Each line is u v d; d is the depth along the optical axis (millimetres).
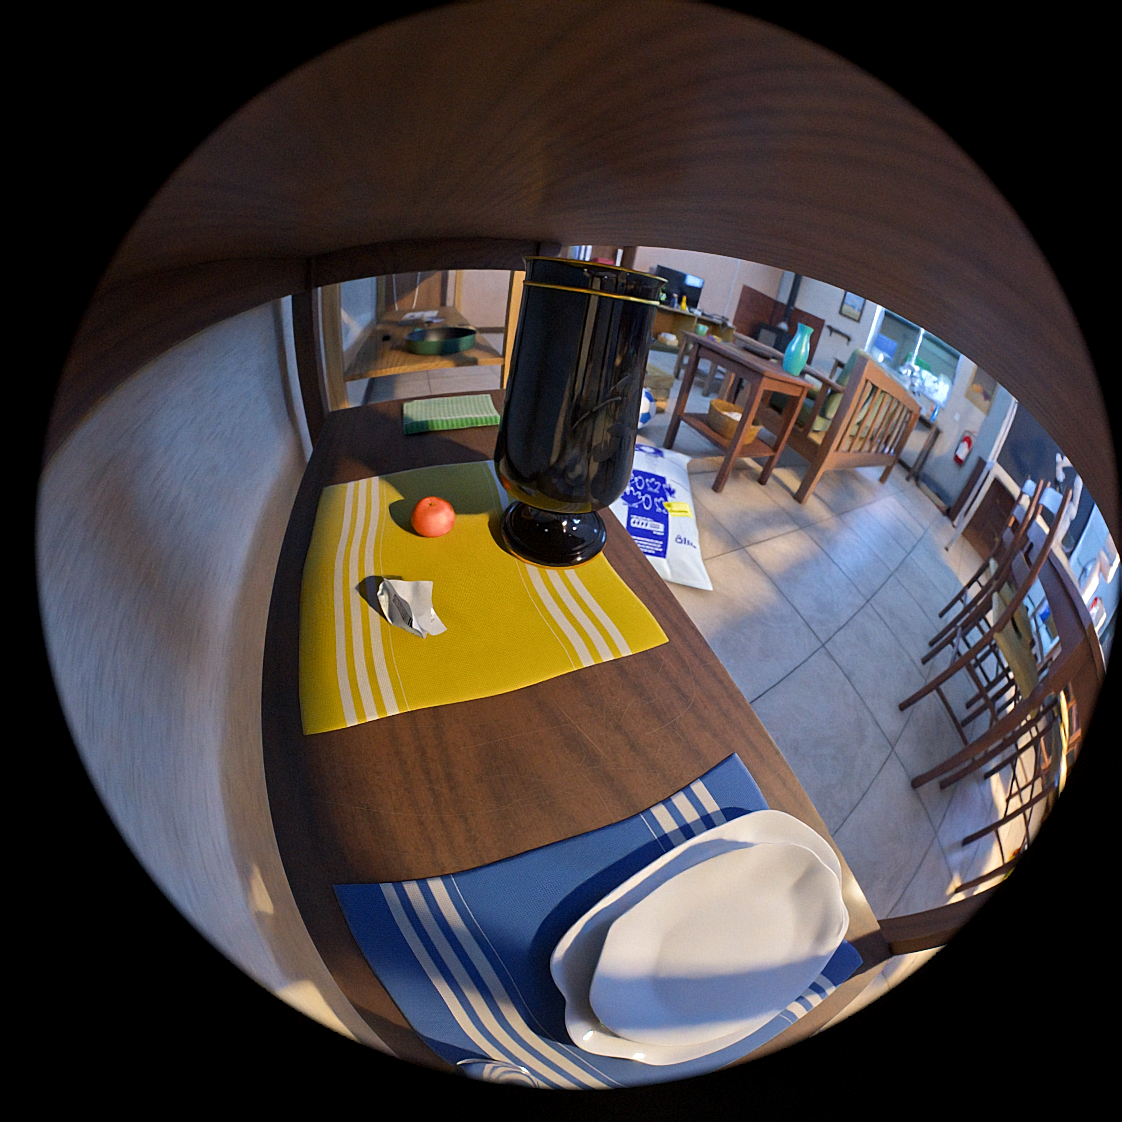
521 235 437
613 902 144
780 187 69
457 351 913
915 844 316
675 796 219
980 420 1761
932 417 2198
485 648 298
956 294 50
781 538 1245
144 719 65
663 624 350
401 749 215
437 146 71
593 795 217
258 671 295
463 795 200
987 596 560
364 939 80
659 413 1982
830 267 142
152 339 62
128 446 85
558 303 214
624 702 281
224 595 256
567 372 244
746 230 152
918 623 994
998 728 246
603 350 234
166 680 113
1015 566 390
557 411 263
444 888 139
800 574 1102
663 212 173
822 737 643
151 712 77
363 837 151
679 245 299
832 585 1086
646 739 257
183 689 134
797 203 76
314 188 74
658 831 196
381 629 288
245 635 287
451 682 267
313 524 365
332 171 63
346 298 930
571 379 247
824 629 920
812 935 86
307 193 77
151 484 127
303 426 614
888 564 1280
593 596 363
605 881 163
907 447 2898
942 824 317
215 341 205
